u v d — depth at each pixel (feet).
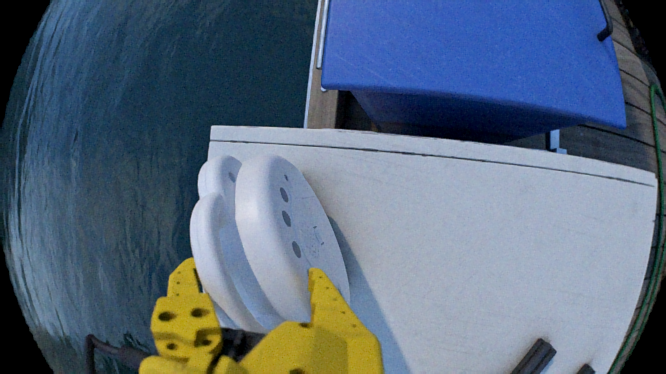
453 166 0.845
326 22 1.334
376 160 0.883
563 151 1.935
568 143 3.075
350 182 0.897
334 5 1.296
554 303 0.783
